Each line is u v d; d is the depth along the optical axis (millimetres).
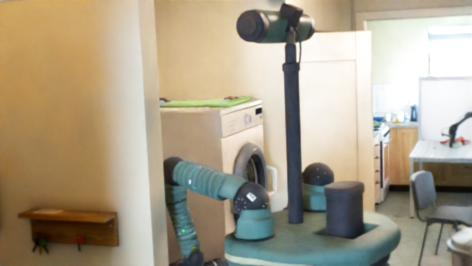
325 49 3474
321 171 2233
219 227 2917
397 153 8790
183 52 3569
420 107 8504
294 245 1869
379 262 1974
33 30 1989
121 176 1954
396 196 8611
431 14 4975
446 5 4945
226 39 3480
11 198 2096
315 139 3547
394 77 9277
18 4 1995
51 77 1990
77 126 1982
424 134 8569
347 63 3476
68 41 1954
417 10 5004
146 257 1962
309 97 3523
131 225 1964
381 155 8100
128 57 1896
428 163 8675
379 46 9290
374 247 1873
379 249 1891
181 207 2154
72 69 1962
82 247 2031
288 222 2115
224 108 2920
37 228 2058
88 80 1949
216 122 2858
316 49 3480
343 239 1904
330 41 3466
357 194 1965
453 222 5497
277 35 1988
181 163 2098
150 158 1937
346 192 1932
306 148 3559
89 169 1987
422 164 8702
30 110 2029
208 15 3495
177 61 3588
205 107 3018
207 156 2892
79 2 1926
